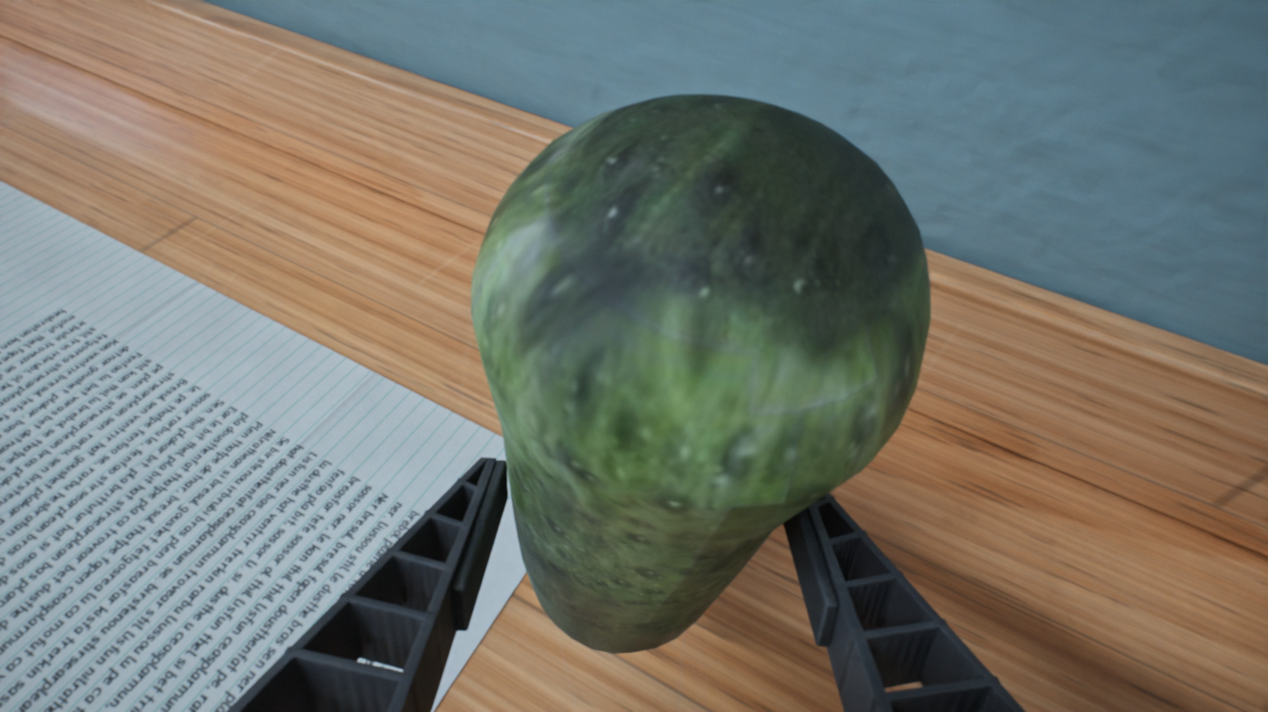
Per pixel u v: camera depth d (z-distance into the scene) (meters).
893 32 0.196
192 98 0.375
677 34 0.229
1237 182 0.180
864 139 0.222
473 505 0.111
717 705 0.196
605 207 0.061
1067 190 0.202
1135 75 0.175
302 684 0.084
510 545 0.225
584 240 0.061
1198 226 0.192
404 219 0.337
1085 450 0.242
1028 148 0.199
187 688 0.191
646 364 0.058
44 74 0.411
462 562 0.100
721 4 0.214
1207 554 0.237
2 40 0.437
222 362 0.270
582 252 0.061
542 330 0.062
